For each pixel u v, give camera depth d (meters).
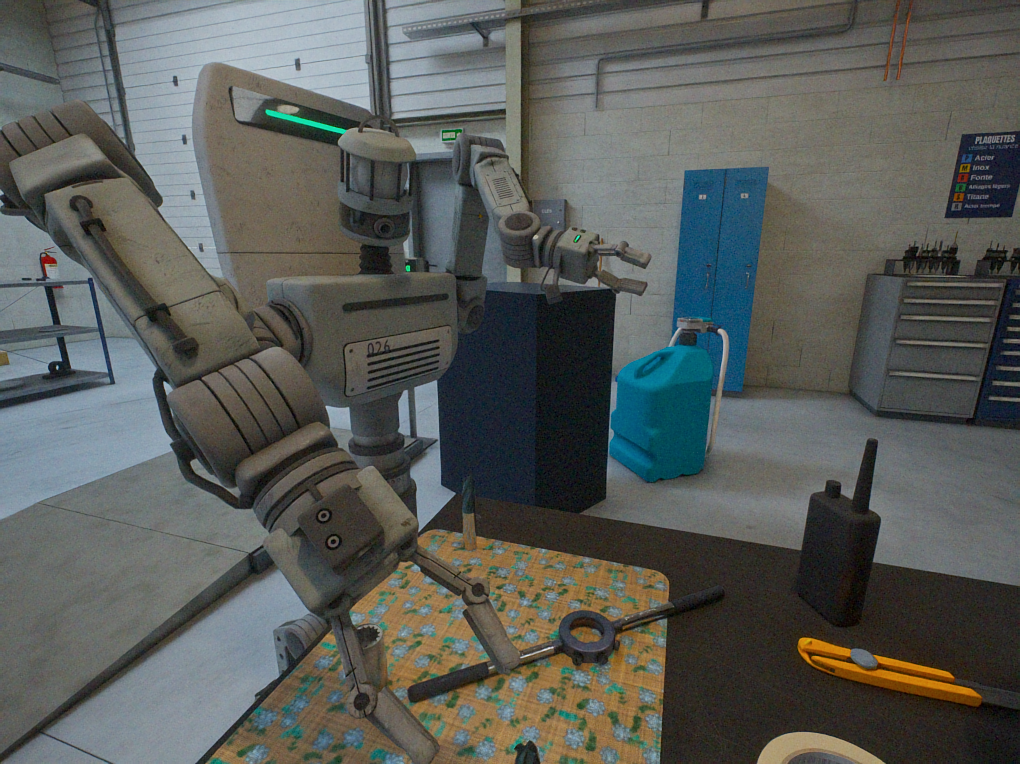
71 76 6.056
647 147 4.260
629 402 2.637
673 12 3.966
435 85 4.695
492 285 2.270
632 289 0.782
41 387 3.931
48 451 2.920
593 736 0.353
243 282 0.884
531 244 0.806
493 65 4.489
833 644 0.439
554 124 4.449
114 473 2.431
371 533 0.259
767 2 3.764
